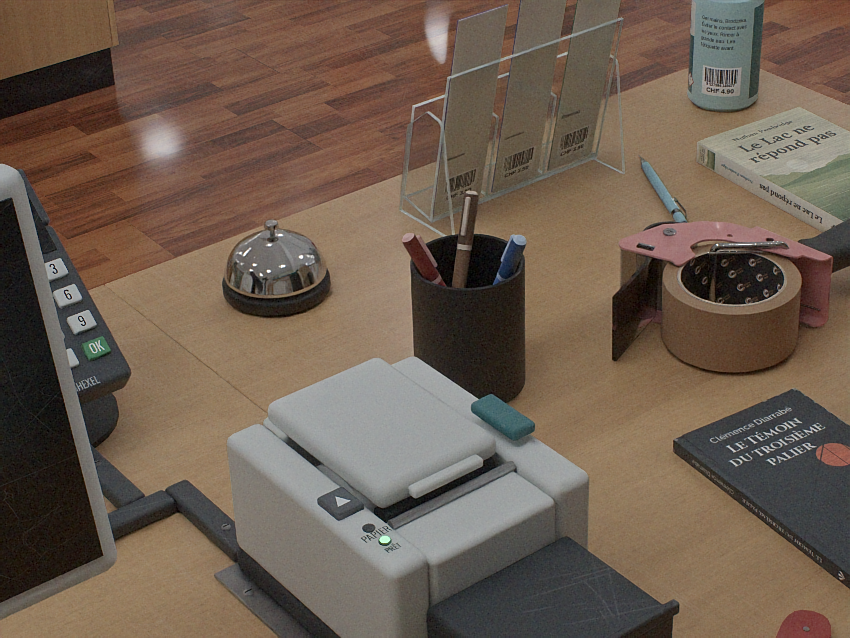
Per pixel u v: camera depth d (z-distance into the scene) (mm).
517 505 1023
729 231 1365
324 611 1050
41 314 796
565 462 1047
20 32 3865
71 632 1092
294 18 4370
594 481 1206
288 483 1039
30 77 3926
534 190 1567
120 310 1415
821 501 1162
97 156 3754
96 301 1428
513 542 1018
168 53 4209
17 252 783
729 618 1085
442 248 1294
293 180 3633
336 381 1105
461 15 4354
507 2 4416
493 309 1239
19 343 793
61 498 821
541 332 1368
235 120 3884
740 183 1559
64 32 3931
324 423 1067
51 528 822
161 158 3737
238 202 3559
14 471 805
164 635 1087
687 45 4156
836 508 1156
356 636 1027
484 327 1244
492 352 1257
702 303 1293
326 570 1029
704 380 1305
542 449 1058
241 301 1398
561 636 968
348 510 1008
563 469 1041
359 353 1350
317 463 1106
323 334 1375
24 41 3880
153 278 1456
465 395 1109
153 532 1173
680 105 1706
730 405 1277
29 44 3890
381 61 4131
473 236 1293
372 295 1422
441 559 987
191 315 1405
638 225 1507
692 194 1551
